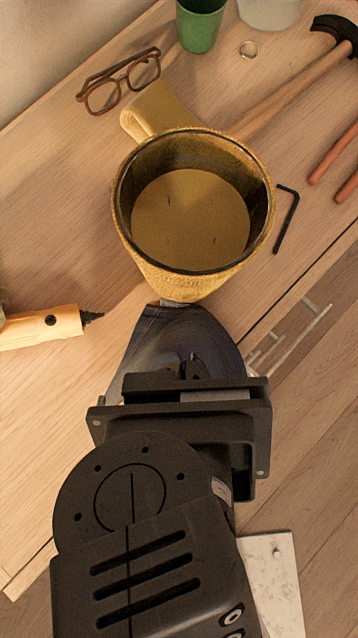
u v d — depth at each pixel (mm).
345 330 1306
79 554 130
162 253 426
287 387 1267
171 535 129
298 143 594
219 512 132
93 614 116
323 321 1310
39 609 1133
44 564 482
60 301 541
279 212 573
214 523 128
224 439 225
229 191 442
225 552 121
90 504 151
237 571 117
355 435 1246
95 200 569
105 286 546
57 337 505
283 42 626
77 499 154
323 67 593
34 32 538
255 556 1163
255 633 137
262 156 589
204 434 229
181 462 156
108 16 610
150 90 575
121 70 609
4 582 476
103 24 614
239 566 118
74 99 598
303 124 600
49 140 584
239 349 536
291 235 567
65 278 547
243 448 257
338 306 1321
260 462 266
